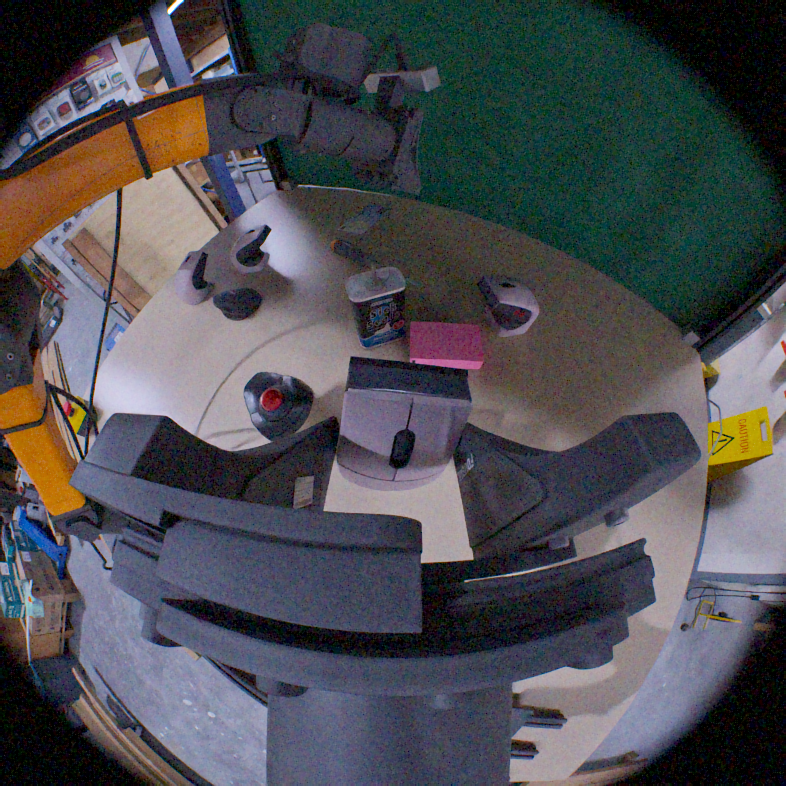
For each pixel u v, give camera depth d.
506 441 0.087
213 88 0.050
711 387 0.925
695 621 0.440
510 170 0.385
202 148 0.095
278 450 0.077
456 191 0.500
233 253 0.437
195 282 0.436
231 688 0.611
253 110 0.092
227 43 1.084
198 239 1.278
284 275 0.473
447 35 0.167
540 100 0.220
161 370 0.406
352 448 0.119
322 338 0.401
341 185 0.630
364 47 0.087
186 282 0.417
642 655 0.147
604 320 0.392
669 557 0.210
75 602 0.650
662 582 0.196
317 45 0.076
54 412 1.230
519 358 0.367
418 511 0.293
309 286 0.453
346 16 0.154
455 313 0.406
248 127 0.100
